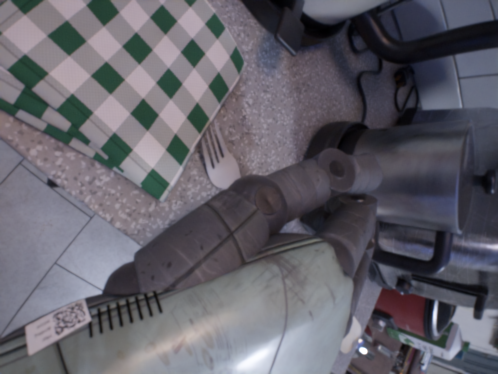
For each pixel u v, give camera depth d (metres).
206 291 0.077
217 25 0.195
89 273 0.992
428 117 0.402
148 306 0.072
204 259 0.082
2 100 0.122
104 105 0.149
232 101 0.222
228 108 0.220
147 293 0.077
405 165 0.217
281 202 0.106
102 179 0.164
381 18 0.387
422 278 0.329
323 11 0.216
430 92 0.487
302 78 0.276
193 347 0.068
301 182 0.114
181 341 0.068
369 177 0.132
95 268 1.005
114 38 0.152
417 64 0.460
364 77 0.360
